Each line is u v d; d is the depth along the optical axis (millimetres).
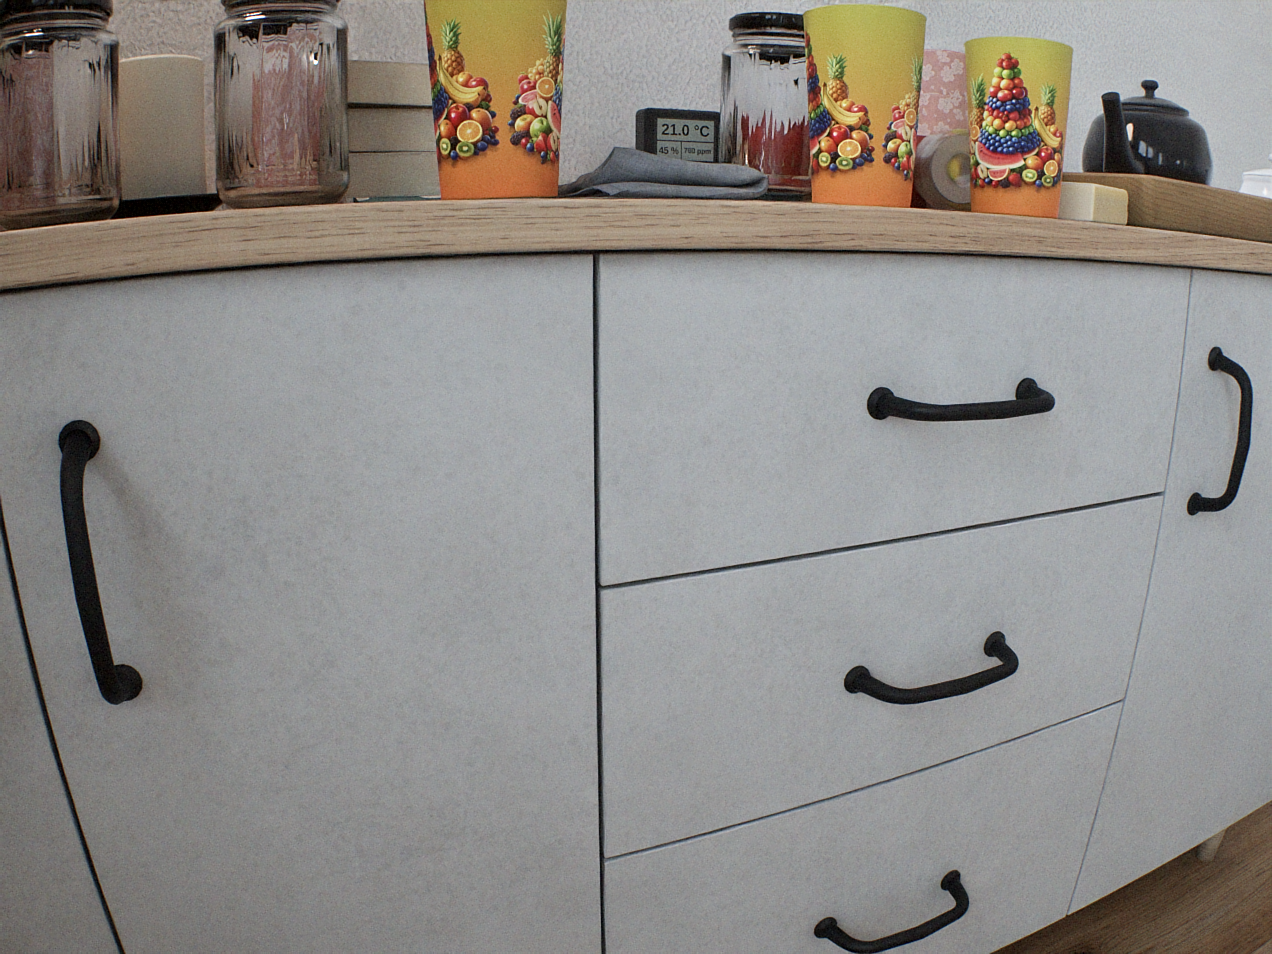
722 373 523
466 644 508
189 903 483
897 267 550
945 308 572
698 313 508
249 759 476
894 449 586
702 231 483
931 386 584
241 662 461
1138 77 1123
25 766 426
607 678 549
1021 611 677
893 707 650
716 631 570
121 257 377
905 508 603
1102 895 864
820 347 544
